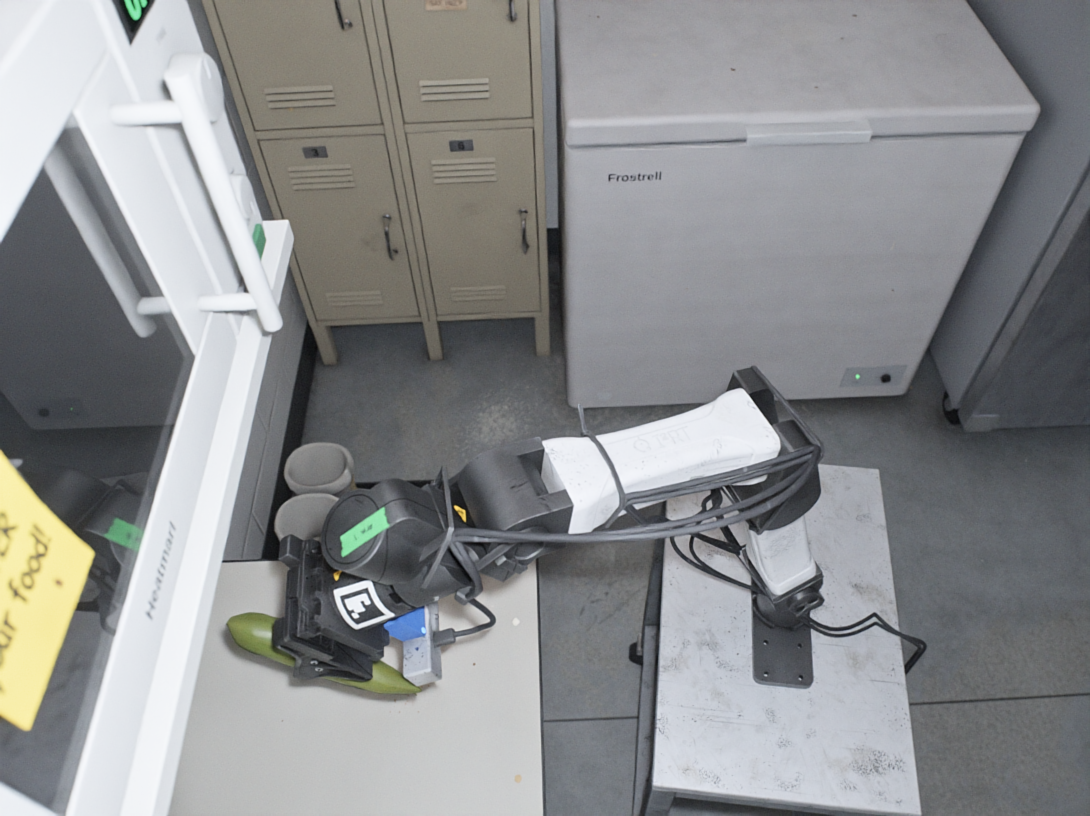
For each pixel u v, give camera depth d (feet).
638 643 5.624
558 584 6.229
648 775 4.757
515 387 7.387
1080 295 5.265
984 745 5.433
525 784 3.012
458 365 7.560
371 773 3.048
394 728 3.146
